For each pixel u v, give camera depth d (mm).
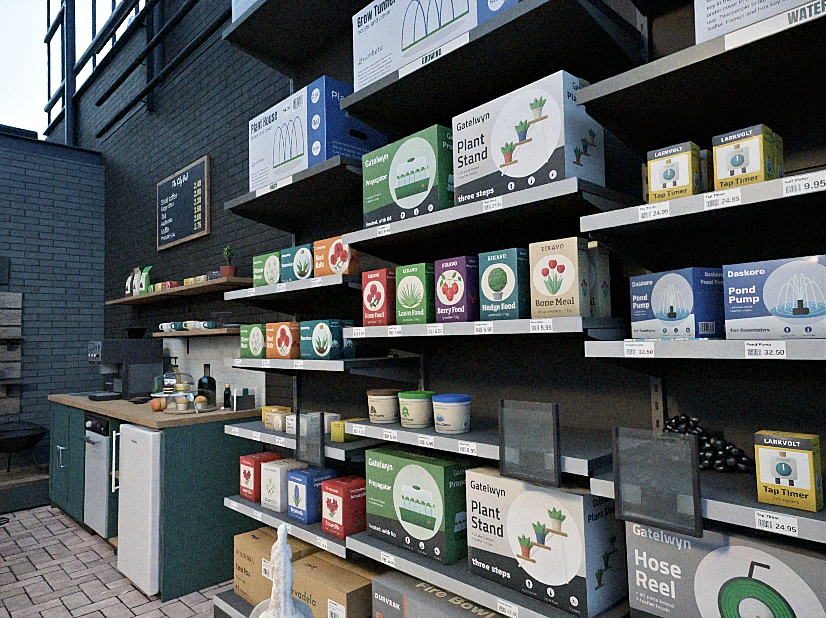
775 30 1070
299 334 2404
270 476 2476
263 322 3385
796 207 1178
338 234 2766
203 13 4335
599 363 1753
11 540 3907
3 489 4513
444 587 1645
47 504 4760
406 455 1911
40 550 3696
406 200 1883
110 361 4067
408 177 1877
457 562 1746
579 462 1340
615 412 1713
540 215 1656
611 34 1533
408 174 1878
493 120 1611
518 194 1483
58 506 4630
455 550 1752
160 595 2978
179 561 2955
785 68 1228
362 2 2520
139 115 5056
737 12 1136
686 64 1184
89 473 3838
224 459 3147
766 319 1140
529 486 1513
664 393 1600
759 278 1151
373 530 1980
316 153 2216
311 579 2173
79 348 5550
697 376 1546
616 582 1475
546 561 1468
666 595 1263
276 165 2438
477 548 1646
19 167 5299
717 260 1516
